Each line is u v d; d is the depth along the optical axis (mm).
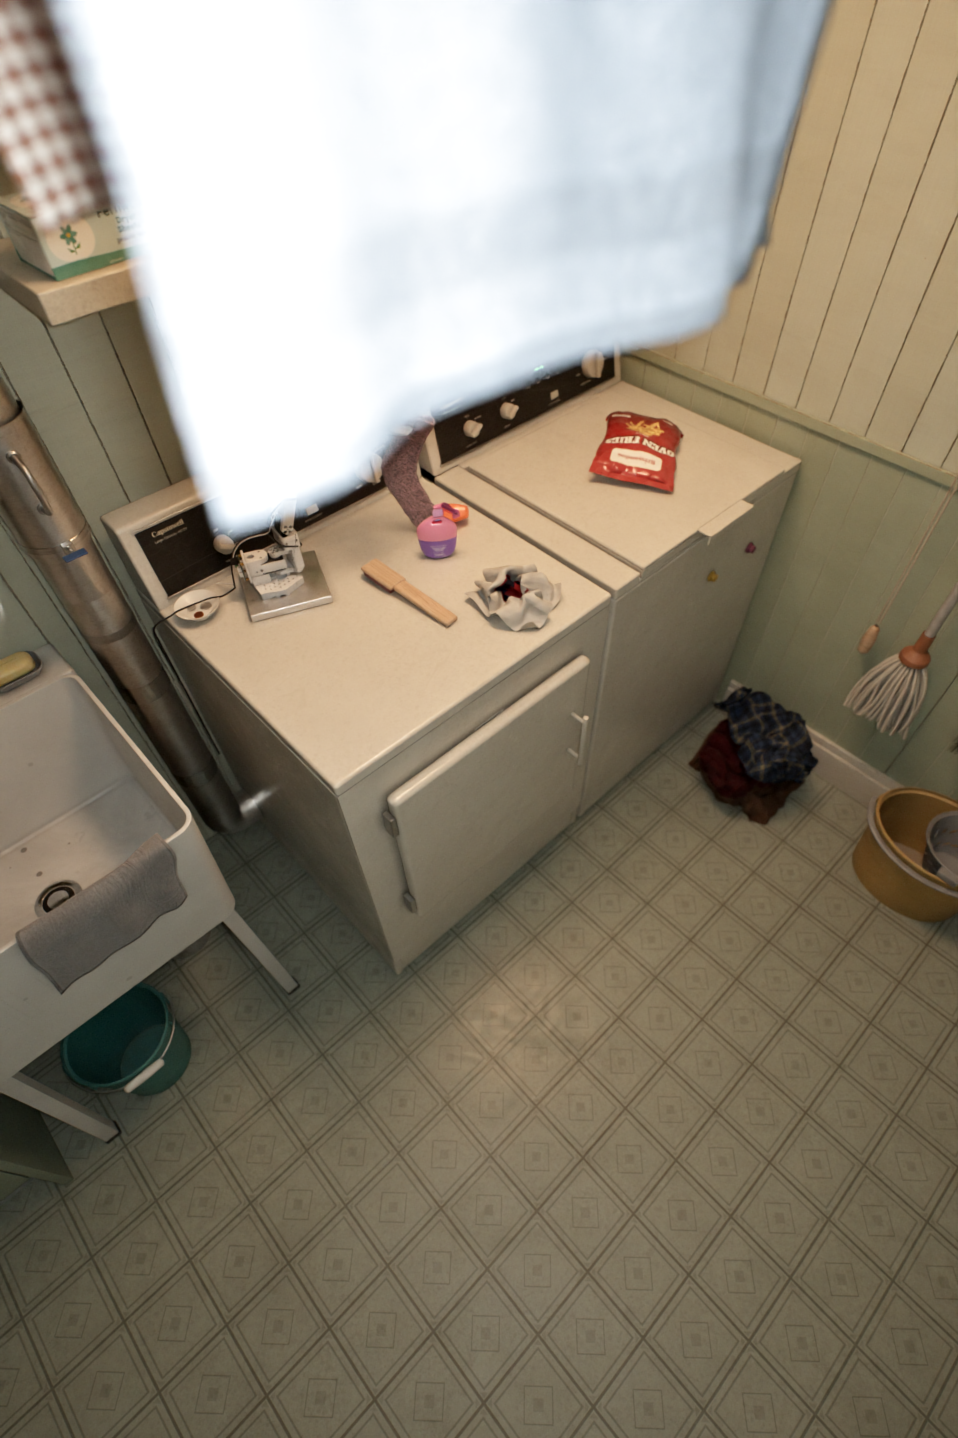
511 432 1796
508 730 1397
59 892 1446
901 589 1744
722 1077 1736
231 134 178
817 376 1607
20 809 1480
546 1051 1776
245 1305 1479
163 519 1344
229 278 197
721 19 274
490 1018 1826
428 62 217
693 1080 1732
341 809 1212
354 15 197
